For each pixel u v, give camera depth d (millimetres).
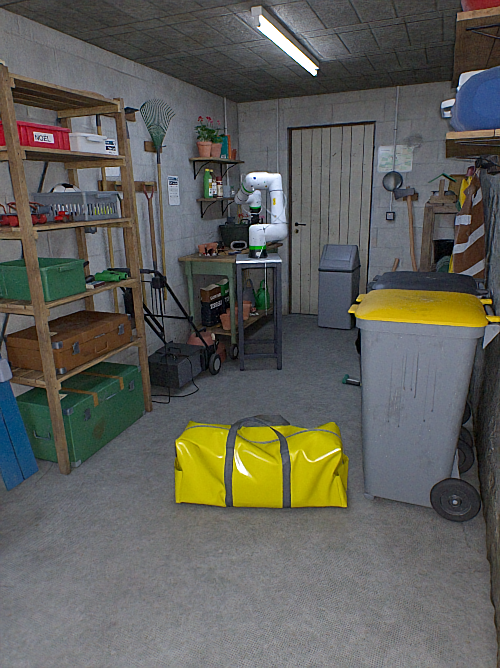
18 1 2257
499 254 2288
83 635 1532
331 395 3267
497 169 2535
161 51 3101
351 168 4780
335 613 1586
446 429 1905
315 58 3363
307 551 1861
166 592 1688
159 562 1826
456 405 1860
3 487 2328
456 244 2734
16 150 1965
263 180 3592
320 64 3527
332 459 2030
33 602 1662
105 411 2665
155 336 3877
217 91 4364
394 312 1825
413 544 1883
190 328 4422
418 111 4347
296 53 3076
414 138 4414
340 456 2027
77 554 1878
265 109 4865
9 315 2527
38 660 1454
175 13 2457
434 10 2515
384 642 1480
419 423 1939
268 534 1959
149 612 1609
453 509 1994
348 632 1517
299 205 5087
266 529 1988
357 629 1526
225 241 4683
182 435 2137
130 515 2098
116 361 3422
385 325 1834
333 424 2187
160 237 3820
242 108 4951
